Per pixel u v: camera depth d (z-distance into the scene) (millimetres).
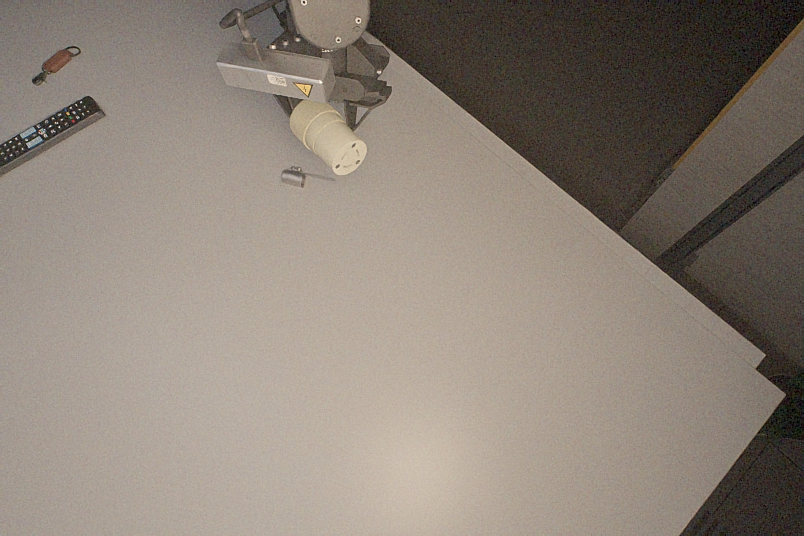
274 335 755
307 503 671
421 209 833
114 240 814
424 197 841
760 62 2079
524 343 749
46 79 936
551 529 658
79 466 688
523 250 805
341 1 383
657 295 776
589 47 2111
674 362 738
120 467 688
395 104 912
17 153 848
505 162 870
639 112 1988
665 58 2088
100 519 664
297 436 702
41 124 873
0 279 790
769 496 1478
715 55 2093
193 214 831
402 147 878
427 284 784
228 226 822
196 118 902
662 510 666
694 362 738
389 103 913
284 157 871
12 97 921
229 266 796
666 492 674
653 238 1676
